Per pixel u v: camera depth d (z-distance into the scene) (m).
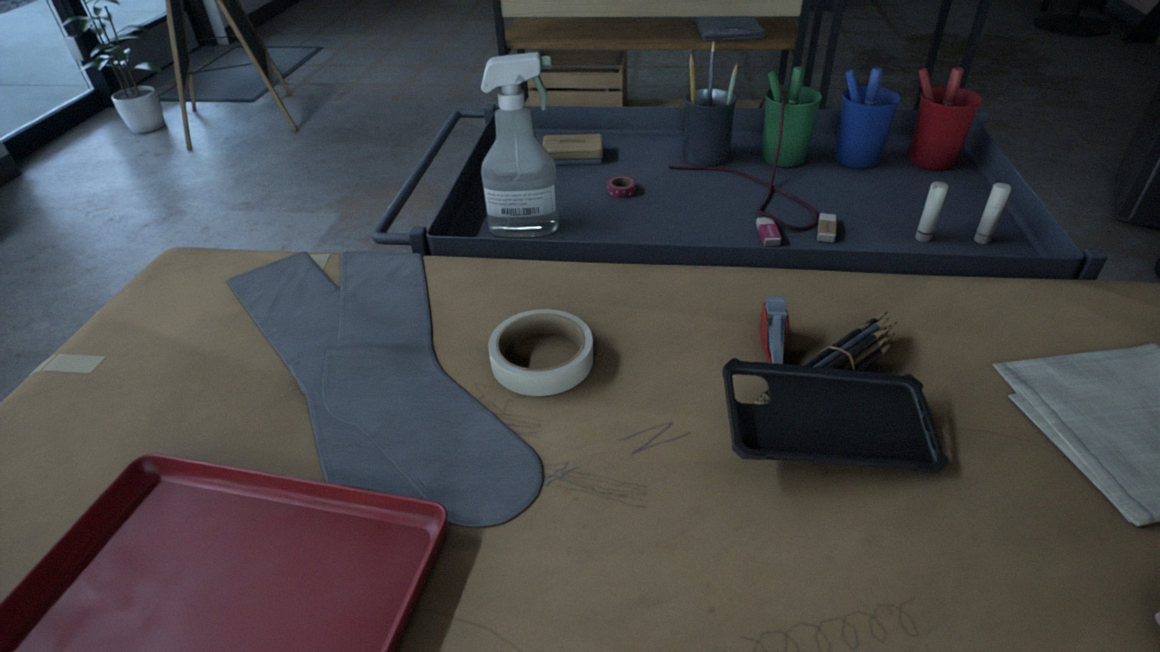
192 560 0.486
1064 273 0.822
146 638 0.443
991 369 0.612
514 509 0.512
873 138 1.060
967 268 0.833
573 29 2.927
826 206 1.011
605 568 0.474
